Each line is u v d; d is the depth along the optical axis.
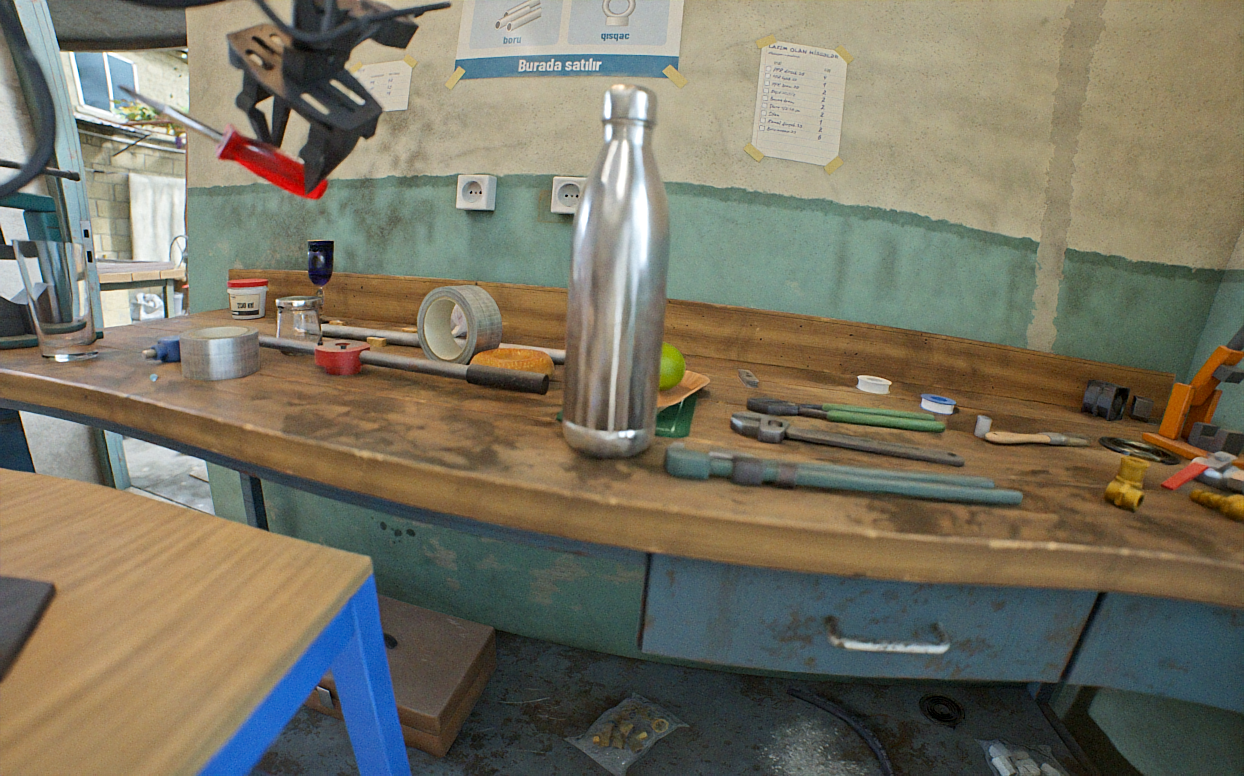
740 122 0.887
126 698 0.236
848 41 0.818
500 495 0.417
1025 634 0.409
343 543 1.240
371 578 0.421
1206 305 0.791
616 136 0.419
